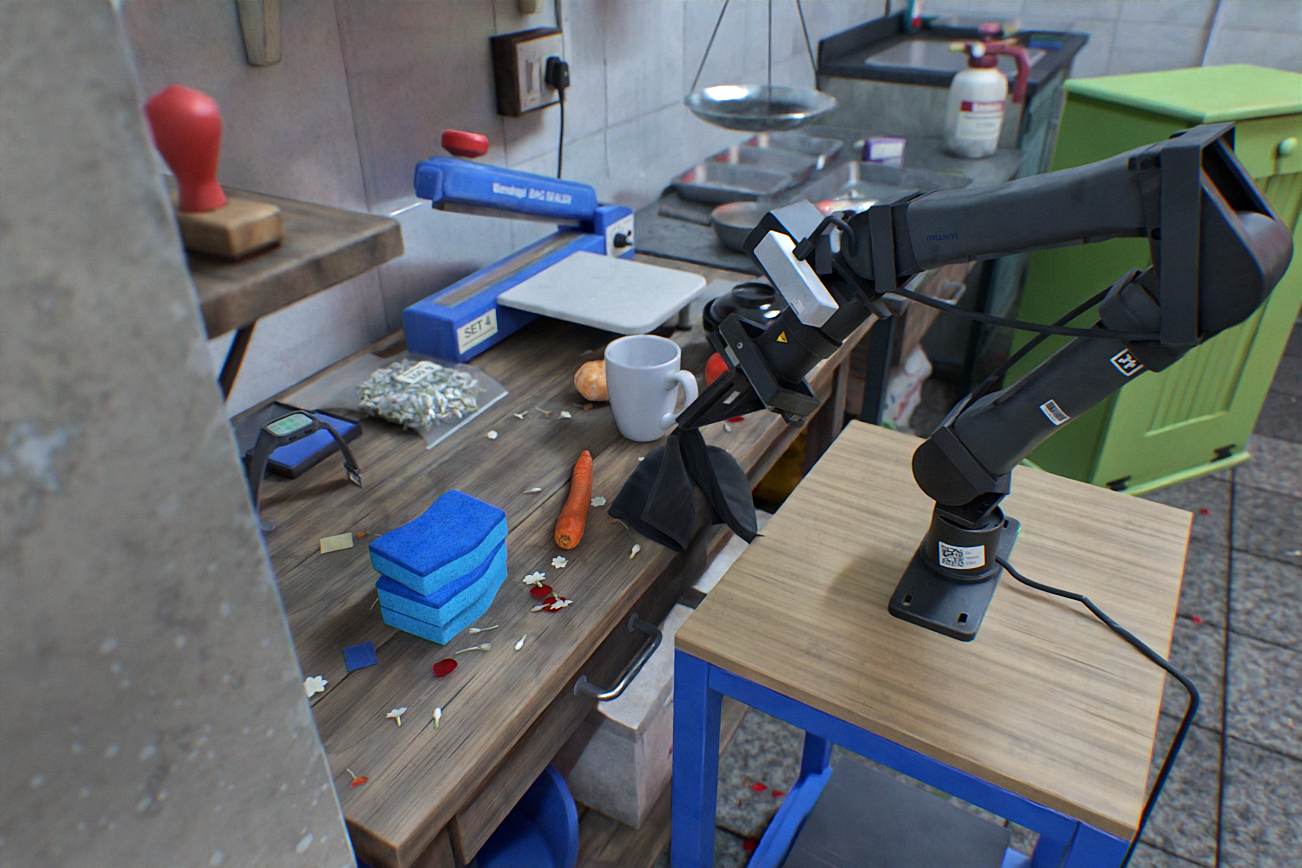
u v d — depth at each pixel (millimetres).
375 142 1188
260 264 410
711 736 835
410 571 729
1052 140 3092
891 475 981
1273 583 1928
